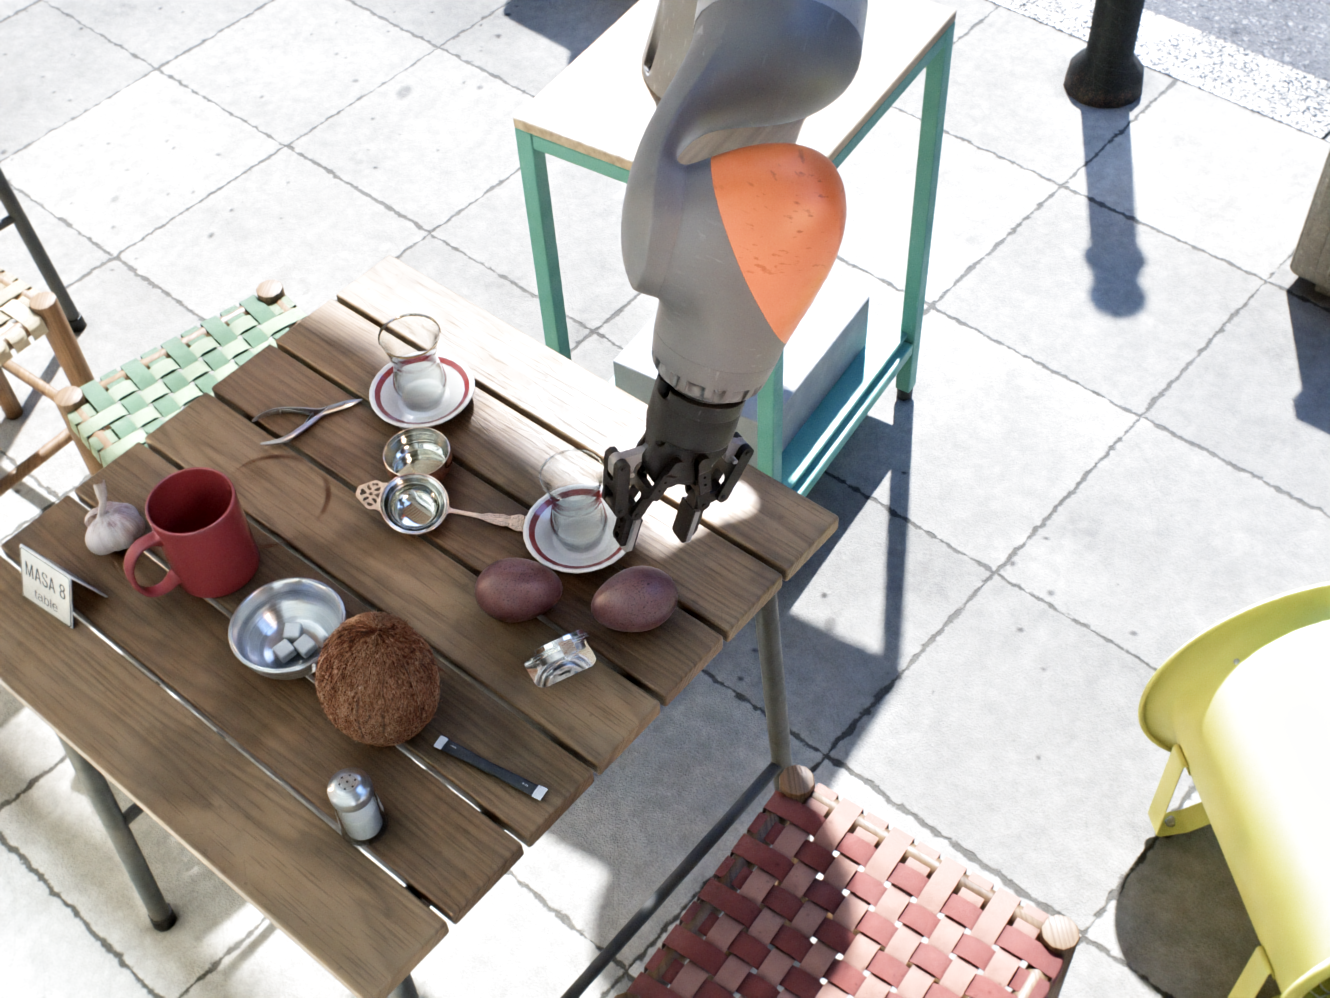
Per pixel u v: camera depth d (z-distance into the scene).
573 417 1.640
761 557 1.521
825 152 1.873
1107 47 2.963
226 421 1.659
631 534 1.378
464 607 1.495
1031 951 1.556
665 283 1.206
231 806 1.373
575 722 1.411
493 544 1.540
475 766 1.383
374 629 1.310
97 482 1.525
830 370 2.360
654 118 1.233
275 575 1.528
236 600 1.512
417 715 1.340
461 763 1.389
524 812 1.357
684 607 1.490
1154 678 1.901
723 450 1.365
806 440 2.338
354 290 1.775
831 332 2.334
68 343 2.247
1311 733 1.744
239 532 1.481
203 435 1.648
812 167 1.184
